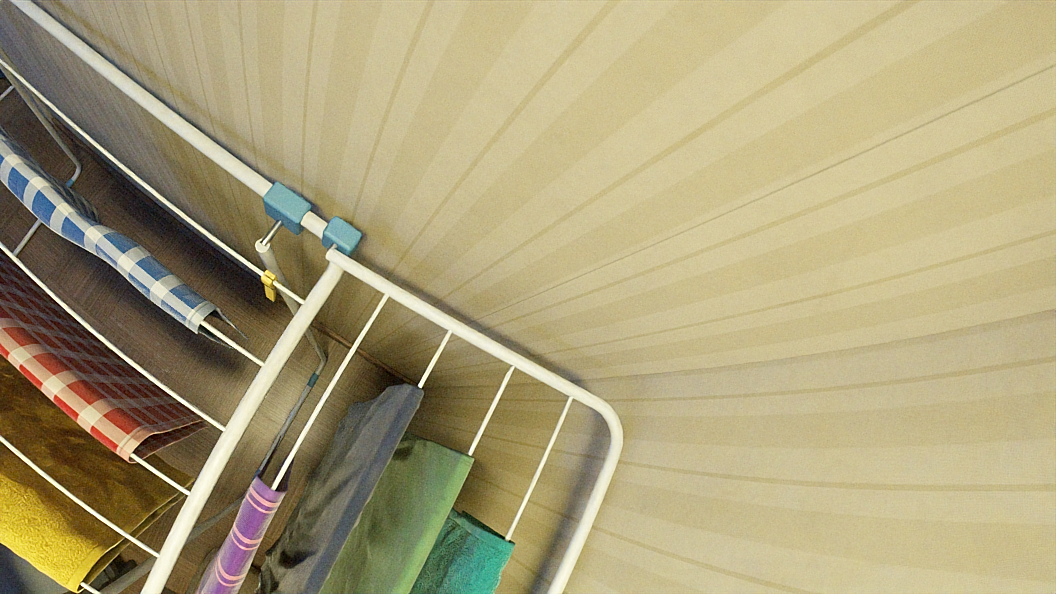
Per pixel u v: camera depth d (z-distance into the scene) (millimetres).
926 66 103
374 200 372
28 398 345
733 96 156
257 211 560
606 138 208
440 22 186
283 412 1060
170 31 270
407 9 186
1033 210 110
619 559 307
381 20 197
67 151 771
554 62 182
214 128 393
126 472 402
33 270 778
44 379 227
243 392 1021
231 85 307
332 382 325
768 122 158
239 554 252
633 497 342
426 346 753
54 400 227
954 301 170
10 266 347
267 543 943
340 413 1133
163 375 924
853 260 191
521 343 517
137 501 359
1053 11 63
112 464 390
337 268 372
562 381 376
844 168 155
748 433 285
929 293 177
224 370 1010
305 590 258
